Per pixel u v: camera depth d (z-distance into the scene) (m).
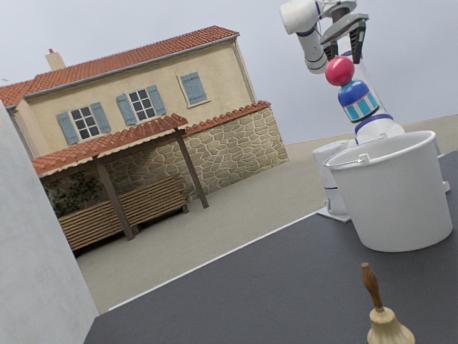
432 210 0.837
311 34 1.175
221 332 0.813
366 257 0.910
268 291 0.922
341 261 0.938
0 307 1.189
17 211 1.529
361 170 0.847
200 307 0.982
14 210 1.507
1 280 1.240
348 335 0.643
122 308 1.208
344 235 1.105
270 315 0.805
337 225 1.214
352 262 0.910
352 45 0.883
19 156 1.780
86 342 1.048
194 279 1.215
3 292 1.228
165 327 0.945
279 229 1.416
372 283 0.570
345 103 0.915
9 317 1.214
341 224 1.210
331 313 0.727
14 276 1.319
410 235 0.848
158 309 1.081
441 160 1.542
